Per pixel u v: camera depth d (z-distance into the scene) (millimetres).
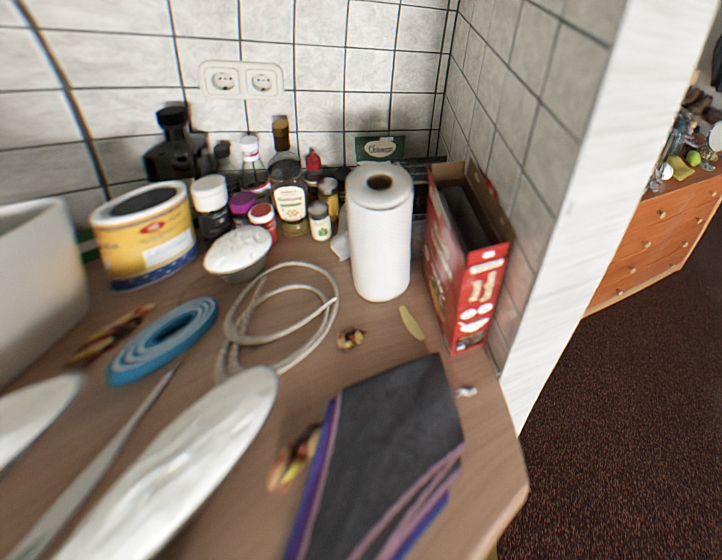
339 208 637
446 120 732
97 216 381
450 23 701
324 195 593
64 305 375
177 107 454
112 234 386
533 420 941
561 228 341
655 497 855
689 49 334
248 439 300
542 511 785
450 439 348
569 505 803
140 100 448
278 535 299
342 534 293
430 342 465
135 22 415
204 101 493
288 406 351
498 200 468
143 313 398
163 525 271
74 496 312
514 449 363
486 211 484
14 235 323
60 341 385
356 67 630
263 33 515
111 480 319
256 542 297
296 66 566
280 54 543
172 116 439
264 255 455
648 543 798
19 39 386
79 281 380
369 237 444
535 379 518
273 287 458
